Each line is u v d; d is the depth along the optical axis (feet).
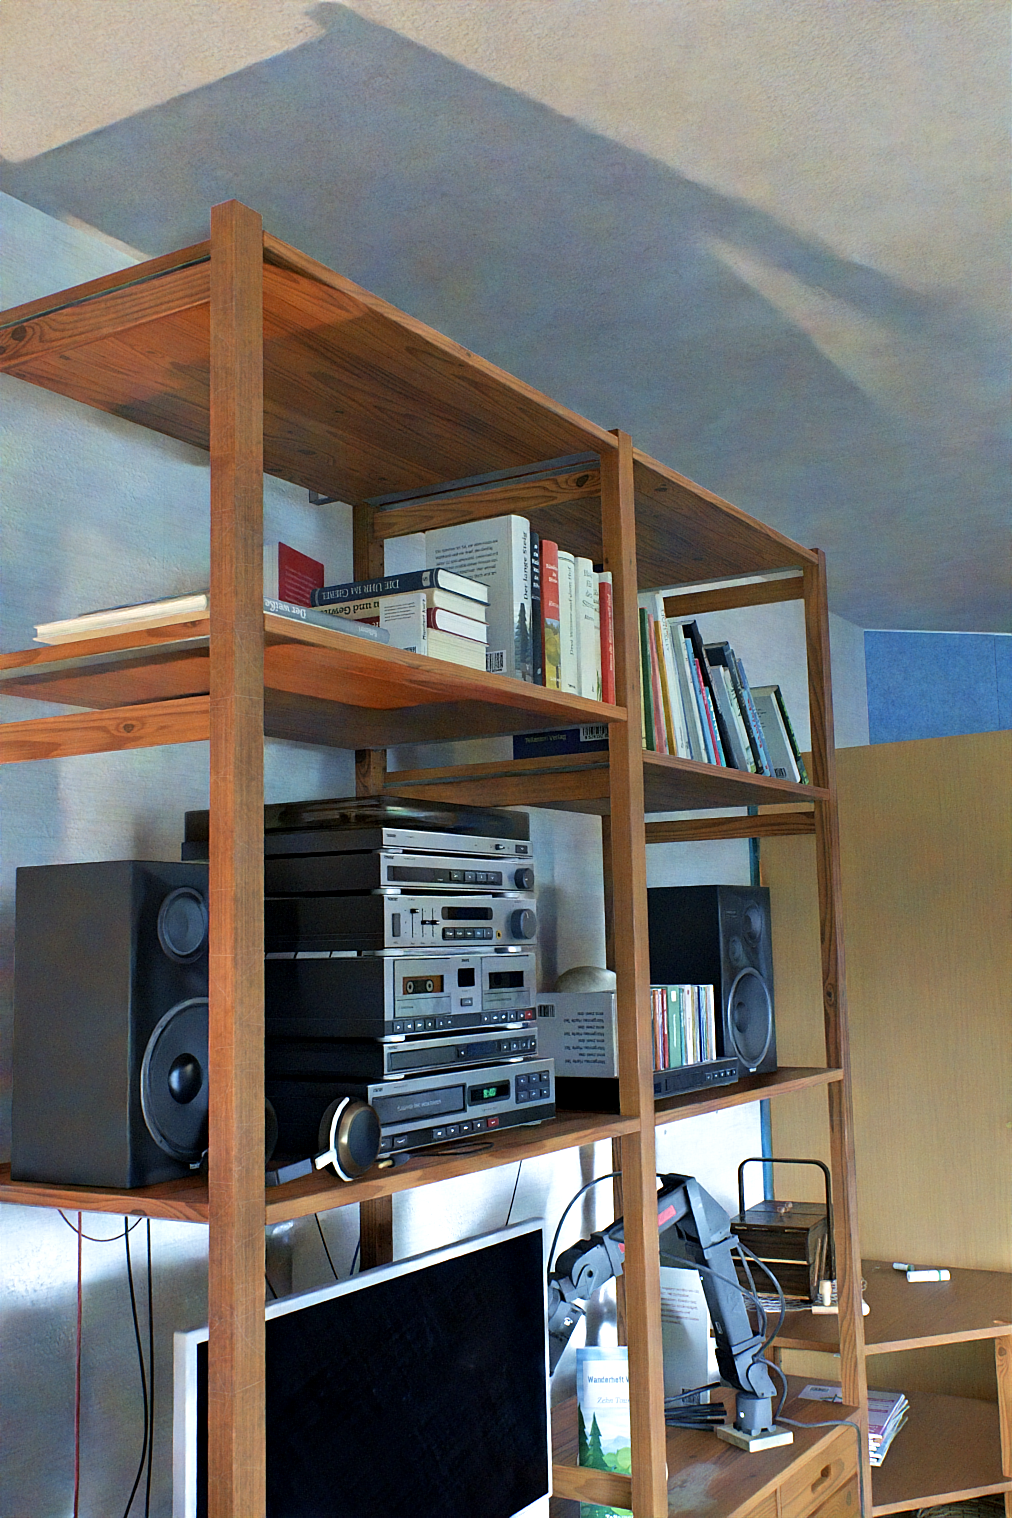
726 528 8.903
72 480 7.005
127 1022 5.270
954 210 7.166
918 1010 12.427
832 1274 10.868
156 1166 5.324
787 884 13.288
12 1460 6.269
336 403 6.723
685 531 8.948
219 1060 4.774
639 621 7.596
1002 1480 9.693
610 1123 6.808
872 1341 9.496
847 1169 9.333
